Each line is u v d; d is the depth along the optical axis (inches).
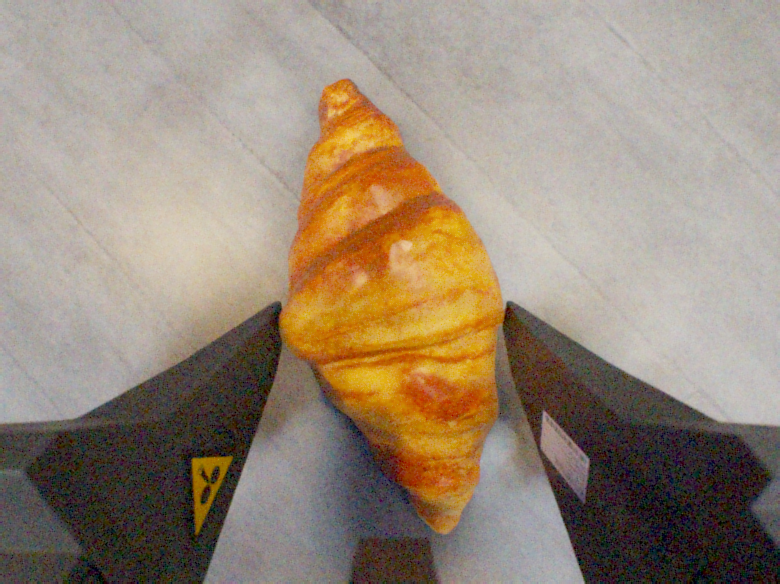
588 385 3.23
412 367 4.20
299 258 4.49
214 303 5.72
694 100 5.28
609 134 5.36
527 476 5.37
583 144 5.38
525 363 4.31
